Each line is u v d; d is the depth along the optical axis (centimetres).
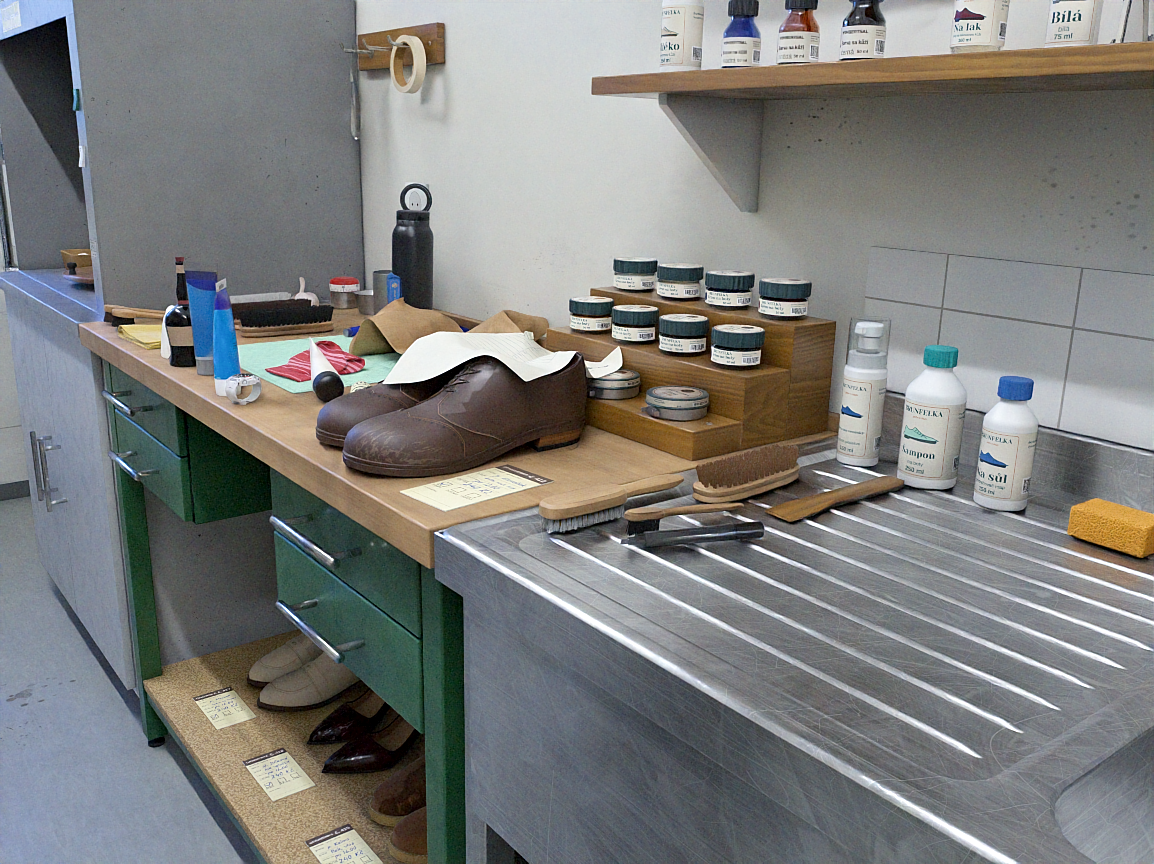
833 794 58.0
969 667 69.7
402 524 96.1
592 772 78.1
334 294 213.5
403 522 95.9
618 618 74.9
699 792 68.3
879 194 119.5
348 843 159.6
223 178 203.3
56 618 267.6
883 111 117.5
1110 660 71.2
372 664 114.0
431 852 109.0
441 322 177.6
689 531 89.8
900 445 108.7
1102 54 78.7
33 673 240.0
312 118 211.6
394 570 105.9
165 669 211.0
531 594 80.0
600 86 125.3
